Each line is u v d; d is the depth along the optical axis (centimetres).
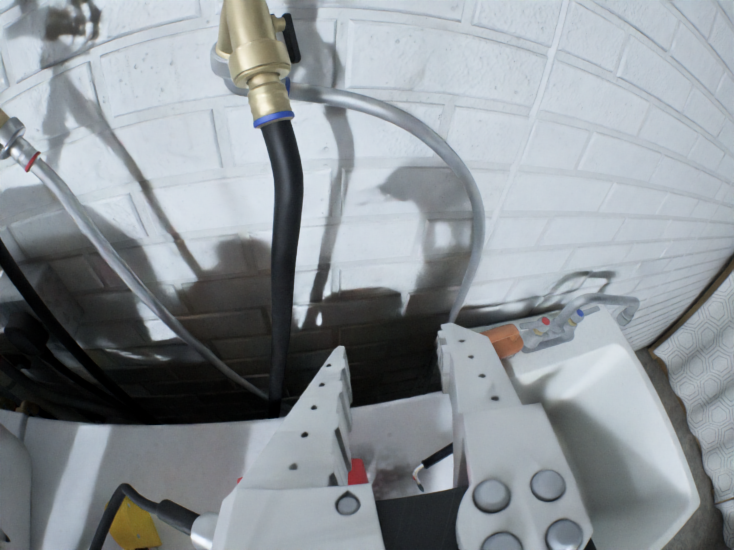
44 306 23.2
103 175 24.7
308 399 8.4
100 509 21.3
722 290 98.9
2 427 17.9
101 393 42.4
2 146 10.8
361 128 28.9
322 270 43.1
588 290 67.4
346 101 21.4
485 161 34.7
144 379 55.4
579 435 69.7
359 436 32.9
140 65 18.6
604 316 65.3
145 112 22.3
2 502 12.4
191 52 19.5
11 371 34.8
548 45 24.2
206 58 20.4
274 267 19.9
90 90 18.1
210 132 25.5
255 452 30.3
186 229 32.7
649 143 36.2
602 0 19.3
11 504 13.6
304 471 6.0
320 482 5.7
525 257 50.8
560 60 25.9
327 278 44.3
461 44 23.8
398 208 37.5
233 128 25.9
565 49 24.4
